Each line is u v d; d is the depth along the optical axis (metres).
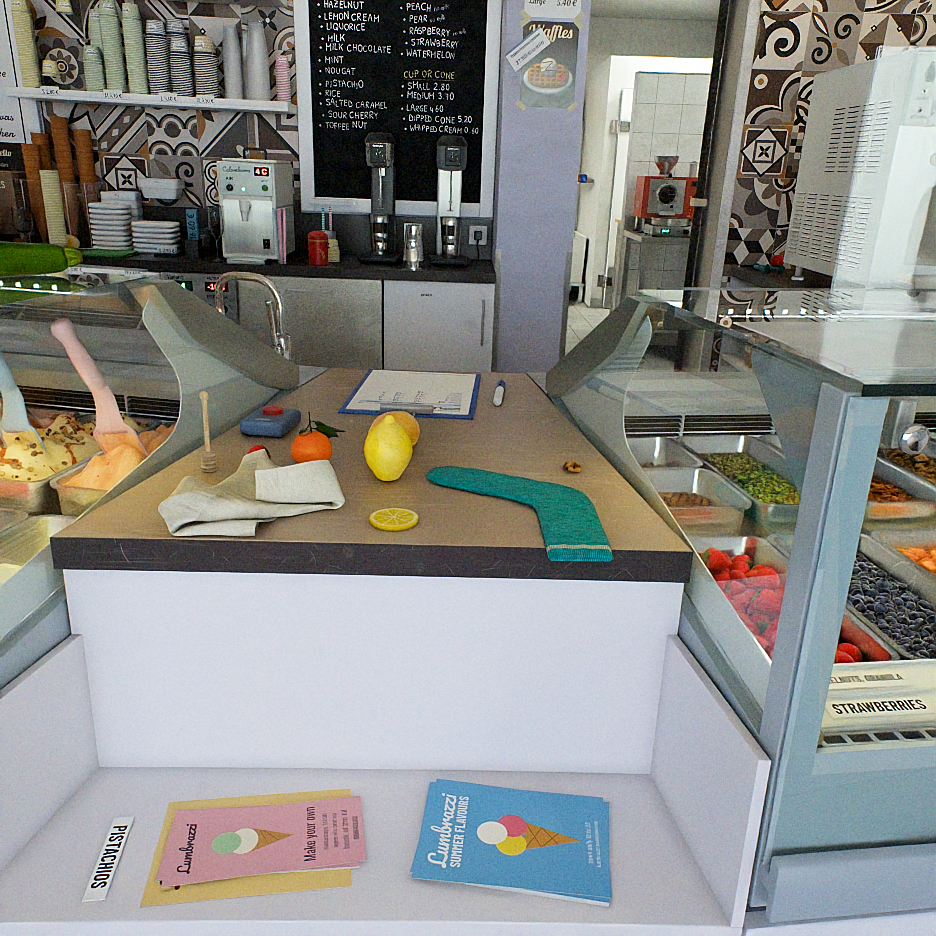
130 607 0.987
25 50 3.496
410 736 1.056
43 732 0.949
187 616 0.993
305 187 3.864
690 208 6.288
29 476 1.312
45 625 0.955
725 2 3.881
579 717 1.051
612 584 0.989
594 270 8.654
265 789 1.032
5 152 3.784
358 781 1.050
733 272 4.009
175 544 0.947
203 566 0.957
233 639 1.004
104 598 0.983
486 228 3.936
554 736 1.060
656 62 8.022
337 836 0.959
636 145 6.471
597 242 8.561
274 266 3.471
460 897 0.892
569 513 1.035
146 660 1.012
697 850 0.945
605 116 8.198
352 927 0.862
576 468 1.193
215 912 0.866
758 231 3.993
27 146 3.614
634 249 6.730
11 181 3.671
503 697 1.039
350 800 1.012
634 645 1.018
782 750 0.798
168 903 0.873
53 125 3.679
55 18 3.648
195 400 1.263
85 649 1.005
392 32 3.674
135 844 0.946
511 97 3.458
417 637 1.009
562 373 1.501
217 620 0.995
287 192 3.714
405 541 0.959
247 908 0.871
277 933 0.863
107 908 0.868
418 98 3.763
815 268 3.350
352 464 1.197
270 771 1.062
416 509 1.049
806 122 3.838
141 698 1.029
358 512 1.034
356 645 1.011
